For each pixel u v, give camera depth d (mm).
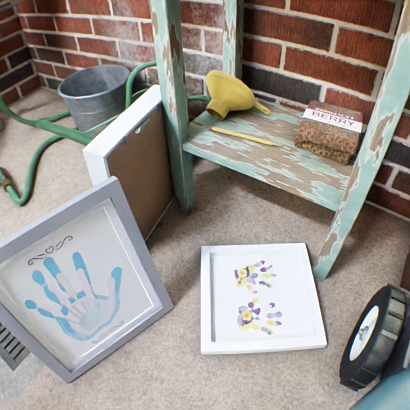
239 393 505
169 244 726
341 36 555
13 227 772
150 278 548
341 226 520
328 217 763
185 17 719
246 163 577
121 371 535
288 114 687
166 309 605
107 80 968
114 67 933
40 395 497
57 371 487
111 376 528
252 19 635
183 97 562
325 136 537
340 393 491
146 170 613
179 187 719
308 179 544
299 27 591
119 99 862
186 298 634
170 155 659
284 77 691
